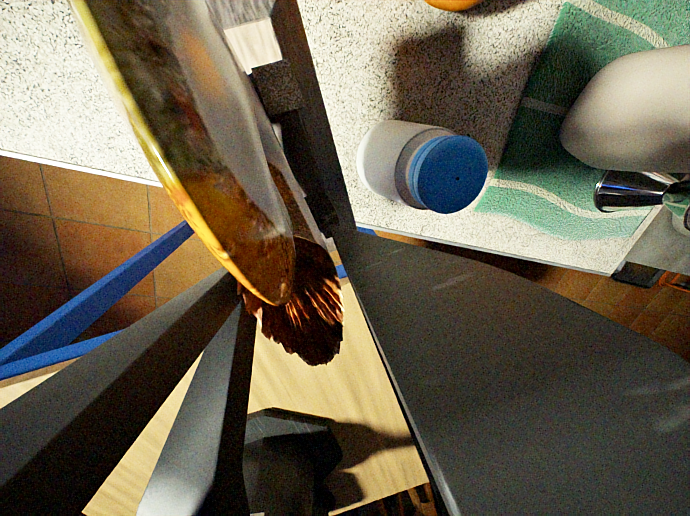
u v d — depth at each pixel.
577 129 0.209
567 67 0.211
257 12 0.087
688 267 0.425
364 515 1.928
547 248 0.298
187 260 1.126
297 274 0.066
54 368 0.237
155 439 0.292
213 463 0.052
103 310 0.398
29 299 1.078
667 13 0.206
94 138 0.178
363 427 0.356
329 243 0.139
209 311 0.060
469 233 0.269
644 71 0.176
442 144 0.118
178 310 0.054
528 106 0.219
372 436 0.370
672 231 0.380
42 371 0.237
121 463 0.299
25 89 0.161
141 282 1.133
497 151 0.235
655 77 0.169
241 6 0.088
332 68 0.185
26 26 0.149
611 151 0.196
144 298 1.168
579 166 0.255
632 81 0.180
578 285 1.667
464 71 0.201
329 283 0.071
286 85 0.075
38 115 0.167
